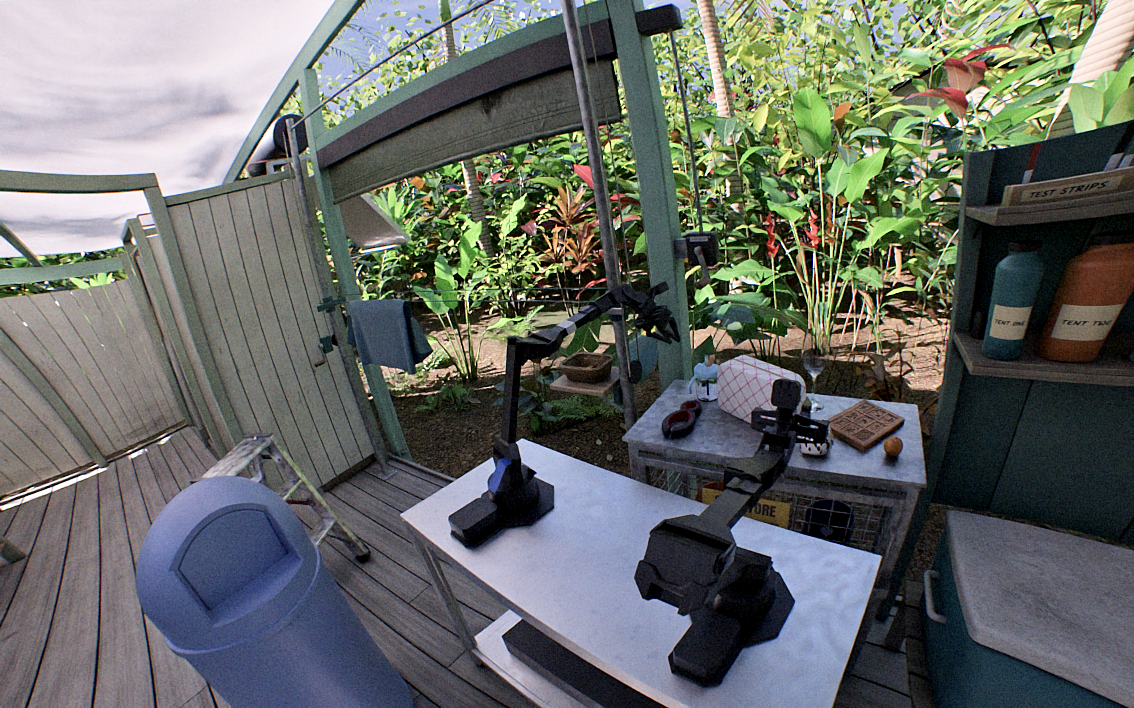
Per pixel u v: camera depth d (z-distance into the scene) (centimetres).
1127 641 62.0
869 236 333.7
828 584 74.5
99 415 348.9
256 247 218.9
